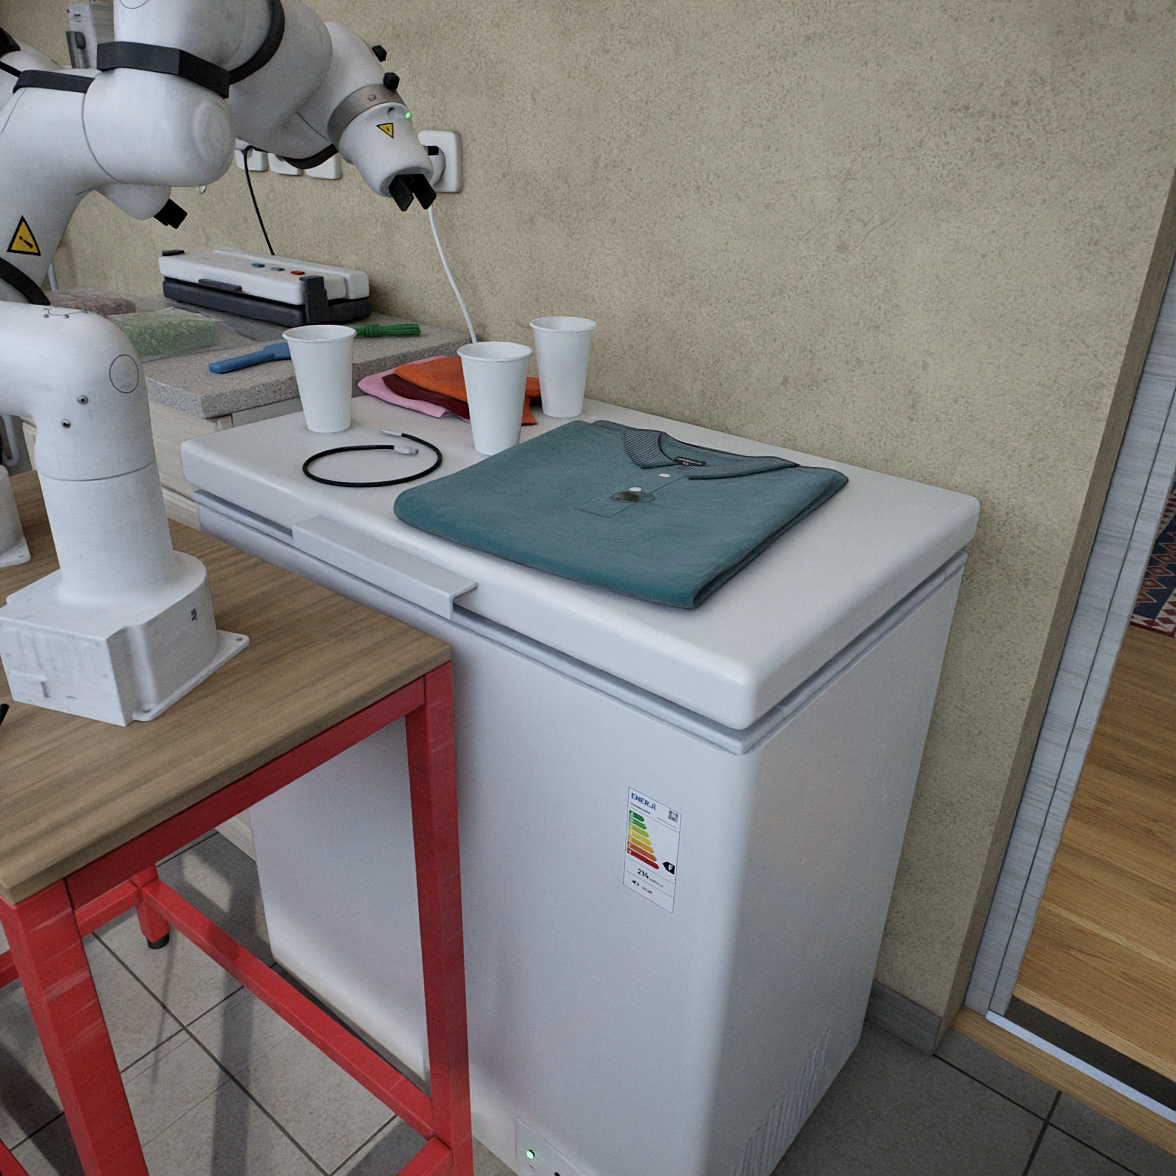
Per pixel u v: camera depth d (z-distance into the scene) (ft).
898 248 3.418
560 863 2.970
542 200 4.348
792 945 3.144
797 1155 4.095
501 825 3.106
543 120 4.201
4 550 3.143
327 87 2.892
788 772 2.618
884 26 3.208
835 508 3.165
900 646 3.063
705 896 2.603
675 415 4.274
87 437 2.195
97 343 2.151
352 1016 4.389
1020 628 3.595
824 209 3.541
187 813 2.175
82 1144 2.263
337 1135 4.124
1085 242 3.045
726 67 3.599
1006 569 3.555
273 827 4.251
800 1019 3.508
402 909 3.733
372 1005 4.209
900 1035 4.607
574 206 4.247
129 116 2.281
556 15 3.986
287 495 3.248
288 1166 4.001
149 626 2.322
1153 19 2.753
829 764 2.870
